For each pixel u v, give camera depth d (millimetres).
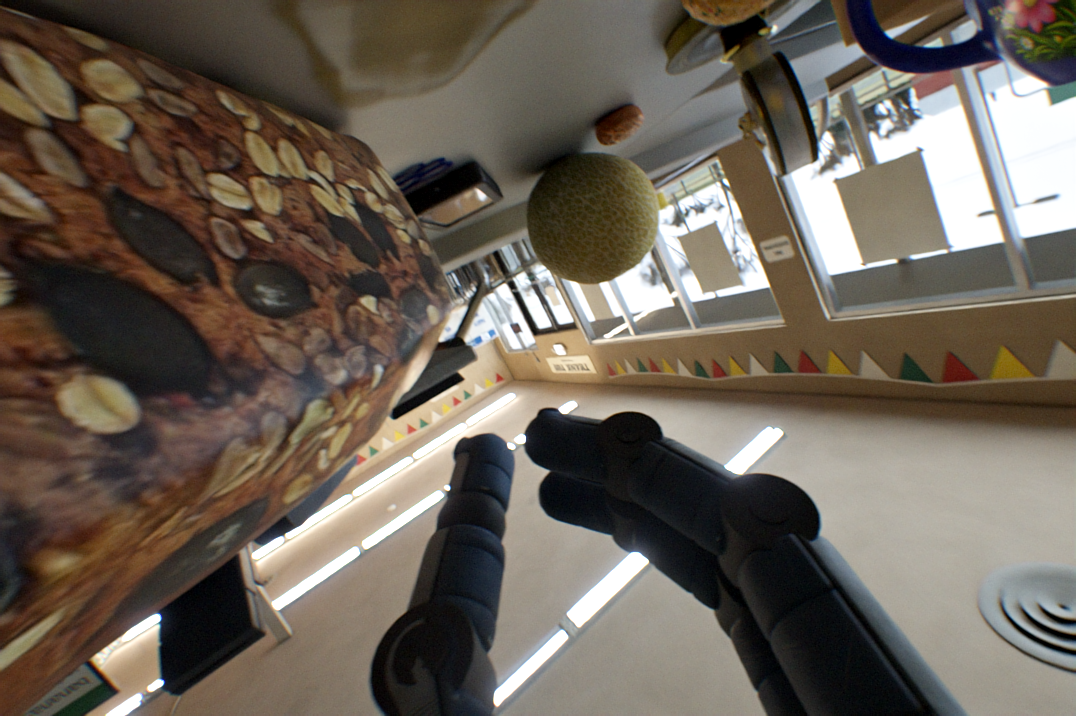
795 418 4099
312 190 148
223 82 138
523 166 432
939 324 3186
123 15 103
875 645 65
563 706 2529
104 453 66
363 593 4789
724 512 87
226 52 127
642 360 6394
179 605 502
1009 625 1922
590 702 2478
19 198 71
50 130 80
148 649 6097
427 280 196
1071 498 2300
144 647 6230
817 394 4293
